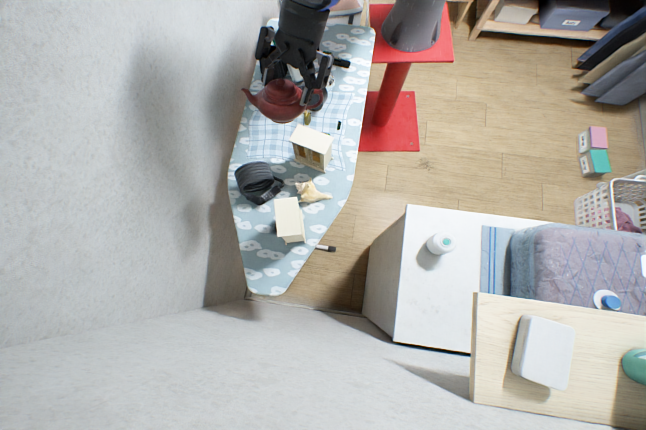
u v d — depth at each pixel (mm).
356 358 625
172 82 663
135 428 254
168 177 707
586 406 440
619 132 1872
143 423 263
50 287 447
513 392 447
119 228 572
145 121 596
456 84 1994
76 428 242
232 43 936
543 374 428
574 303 717
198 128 811
